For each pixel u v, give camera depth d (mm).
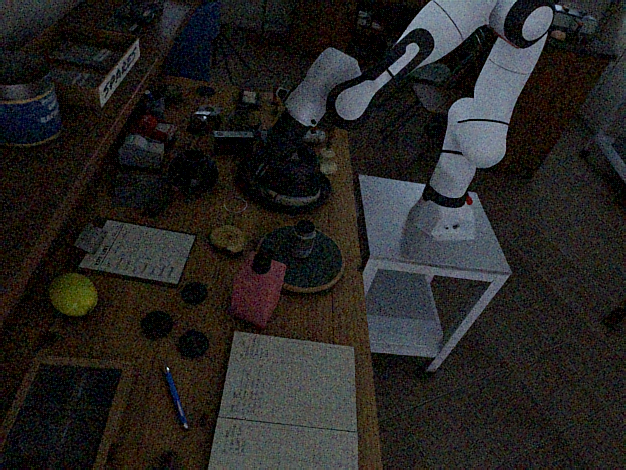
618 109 3261
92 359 717
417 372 1760
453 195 1270
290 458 701
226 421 718
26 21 725
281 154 1056
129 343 801
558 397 1839
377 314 1554
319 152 1390
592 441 1721
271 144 1048
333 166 1318
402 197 1469
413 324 1597
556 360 1981
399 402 1677
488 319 2078
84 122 609
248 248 1032
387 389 1707
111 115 635
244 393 758
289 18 4051
